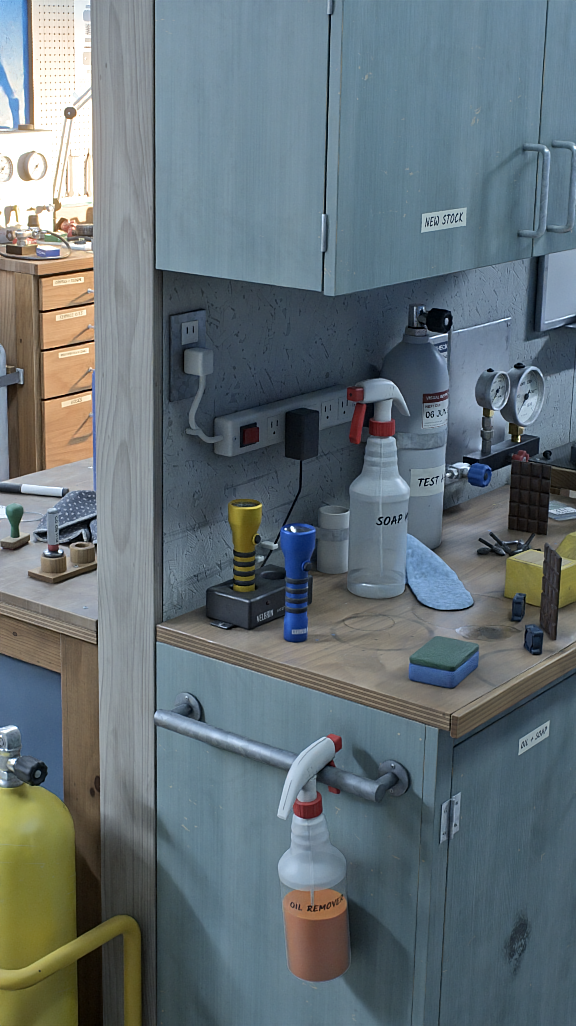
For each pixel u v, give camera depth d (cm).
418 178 214.1
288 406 245.3
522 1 226.2
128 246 222.7
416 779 212.7
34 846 235.0
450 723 207.6
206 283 230.3
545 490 277.4
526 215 238.0
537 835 238.2
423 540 268.7
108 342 228.7
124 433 230.6
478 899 226.9
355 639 231.1
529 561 245.9
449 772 213.3
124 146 219.3
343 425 263.7
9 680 273.8
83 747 252.1
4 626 261.1
